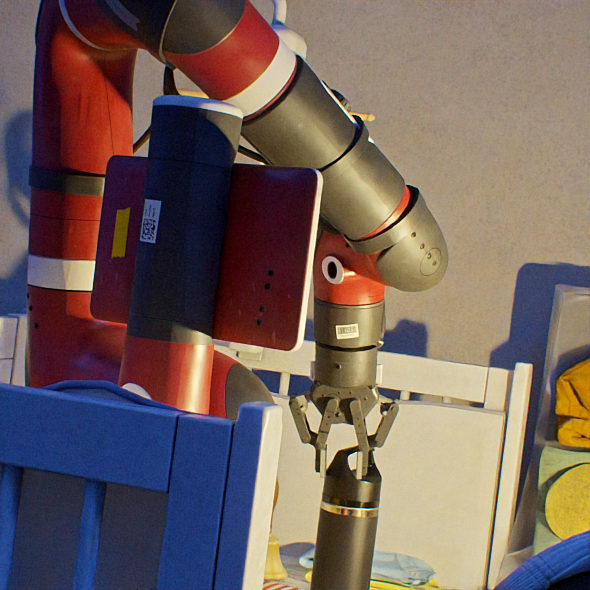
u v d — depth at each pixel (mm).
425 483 2145
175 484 957
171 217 1139
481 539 2114
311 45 2813
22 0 3045
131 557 997
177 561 955
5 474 1008
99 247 1263
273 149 1243
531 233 2650
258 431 936
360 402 1544
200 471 950
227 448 944
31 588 1023
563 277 2628
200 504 950
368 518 1572
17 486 1009
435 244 1364
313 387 1546
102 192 1290
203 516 949
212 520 946
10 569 1016
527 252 2652
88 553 984
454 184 2704
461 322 2694
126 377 1153
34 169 1301
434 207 2717
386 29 2759
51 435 991
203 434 950
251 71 1189
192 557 951
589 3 2623
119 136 1310
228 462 946
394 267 1351
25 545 1025
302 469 2213
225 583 942
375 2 2768
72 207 1287
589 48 2621
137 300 1154
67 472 986
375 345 1530
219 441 946
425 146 2726
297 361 2234
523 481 2646
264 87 1200
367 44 2772
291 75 1214
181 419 956
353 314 1487
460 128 2702
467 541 2120
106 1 1167
